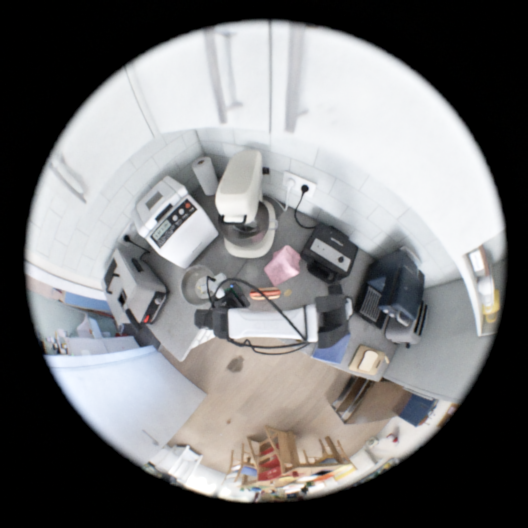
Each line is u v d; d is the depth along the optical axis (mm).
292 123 88
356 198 453
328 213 627
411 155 59
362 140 88
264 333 240
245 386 1159
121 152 145
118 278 379
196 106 119
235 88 82
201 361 1246
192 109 126
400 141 57
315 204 629
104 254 401
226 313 280
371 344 509
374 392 698
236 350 1304
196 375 1179
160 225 433
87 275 308
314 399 1069
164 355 1232
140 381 607
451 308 217
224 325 282
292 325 205
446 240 80
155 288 501
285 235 694
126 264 410
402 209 333
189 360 1240
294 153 441
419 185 76
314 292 606
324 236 567
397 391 624
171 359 1223
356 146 99
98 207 278
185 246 536
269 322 240
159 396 619
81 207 109
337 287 599
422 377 184
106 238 387
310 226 711
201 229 557
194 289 608
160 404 537
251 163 394
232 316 275
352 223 577
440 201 62
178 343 529
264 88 77
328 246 551
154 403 499
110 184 287
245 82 71
